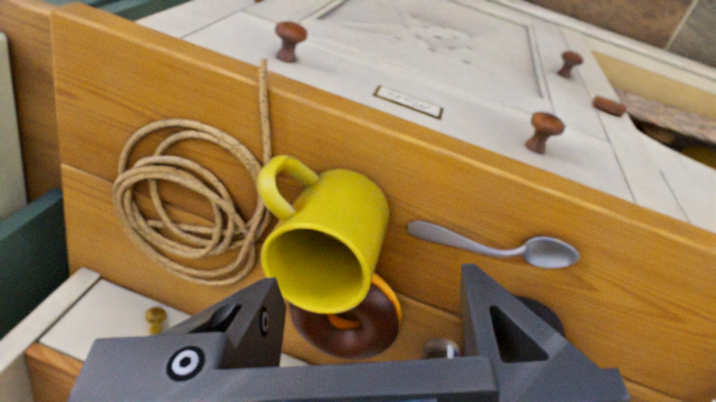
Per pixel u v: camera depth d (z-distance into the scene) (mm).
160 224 476
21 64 554
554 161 469
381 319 424
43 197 620
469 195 386
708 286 374
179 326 127
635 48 1040
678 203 474
